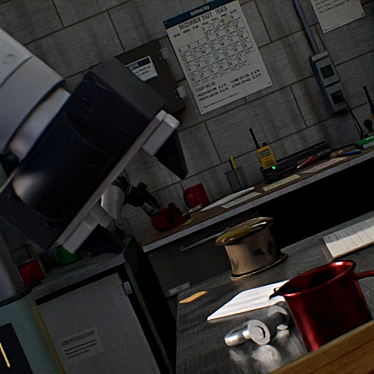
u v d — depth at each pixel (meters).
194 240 2.885
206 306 1.352
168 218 3.116
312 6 3.489
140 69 3.411
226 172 3.447
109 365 2.942
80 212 0.621
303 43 3.500
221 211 2.883
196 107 3.508
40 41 3.487
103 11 3.484
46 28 3.485
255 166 3.523
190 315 1.333
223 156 3.519
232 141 3.517
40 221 0.606
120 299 2.930
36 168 0.573
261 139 3.518
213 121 3.512
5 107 0.577
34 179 0.574
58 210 0.583
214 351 1.048
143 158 3.516
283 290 0.872
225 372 0.937
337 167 2.844
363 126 3.520
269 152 3.374
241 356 0.974
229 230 1.514
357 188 3.512
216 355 1.025
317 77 3.495
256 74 3.500
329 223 3.518
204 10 3.484
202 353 1.063
